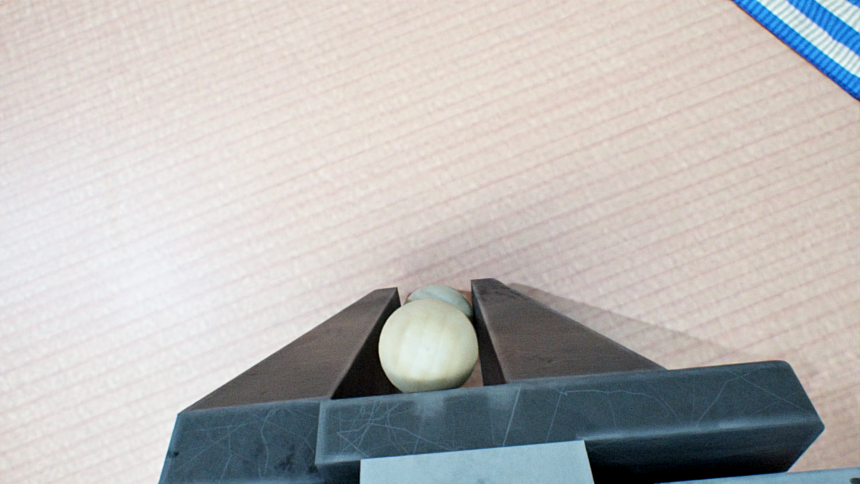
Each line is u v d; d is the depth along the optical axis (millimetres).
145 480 174
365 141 182
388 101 183
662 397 59
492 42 183
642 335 172
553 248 176
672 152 177
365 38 185
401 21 185
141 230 182
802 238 173
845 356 169
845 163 175
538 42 183
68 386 178
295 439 65
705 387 60
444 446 58
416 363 65
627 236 175
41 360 179
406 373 66
